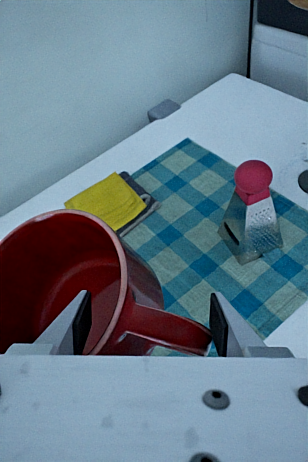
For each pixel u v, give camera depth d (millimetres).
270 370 91
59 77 595
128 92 696
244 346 121
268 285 414
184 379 87
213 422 74
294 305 394
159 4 629
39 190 702
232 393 82
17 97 572
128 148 619
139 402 79
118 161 603
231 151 566
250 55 703
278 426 73
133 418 74
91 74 627
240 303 407
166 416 75
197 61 758
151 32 651
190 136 608
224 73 829
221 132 599
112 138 738
